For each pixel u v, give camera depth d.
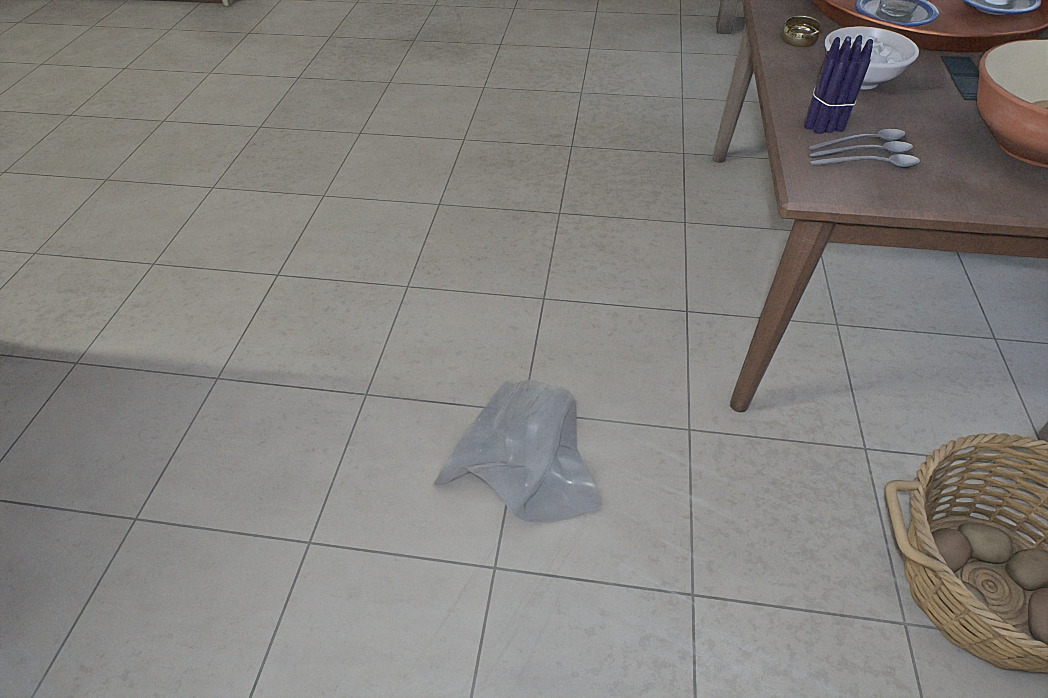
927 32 0.887
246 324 1.150
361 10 2.037
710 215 1.326
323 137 1.552
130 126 1.604
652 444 0.970
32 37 1.955
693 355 1.082
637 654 0.777
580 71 1.743
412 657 0.780
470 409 1.019
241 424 1.009
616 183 1.405
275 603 0.826
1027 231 0.670
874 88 0.846
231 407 1.031
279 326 1.145
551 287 1.196
